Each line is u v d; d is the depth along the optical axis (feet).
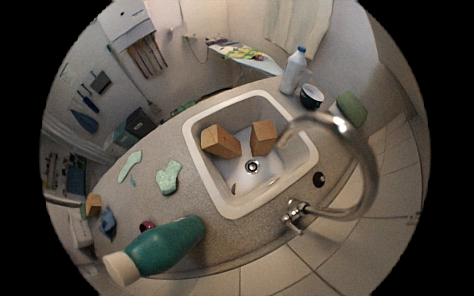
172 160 1.199
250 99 1.539
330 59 1.028
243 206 1.016
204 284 0.487
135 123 3.505
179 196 1.079
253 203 1.012
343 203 0.635
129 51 1.346
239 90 1.560
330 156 1.140
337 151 1.155
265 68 1.915
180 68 3.414
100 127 2.591
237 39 2.750
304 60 0.903
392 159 0.279
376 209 0.237
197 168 1.158
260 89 1.557
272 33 1.364
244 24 1.909
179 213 1.014
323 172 1.081
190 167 1.186
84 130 1.777
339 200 0.726
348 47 0.521
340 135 0.248
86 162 4.855
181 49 2.666
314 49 0.962
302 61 0.905
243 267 0.645
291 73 1.124
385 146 0.462
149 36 1.459
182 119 1.423
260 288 0.326
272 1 0.567
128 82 2.394
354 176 0.795
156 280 0.494
